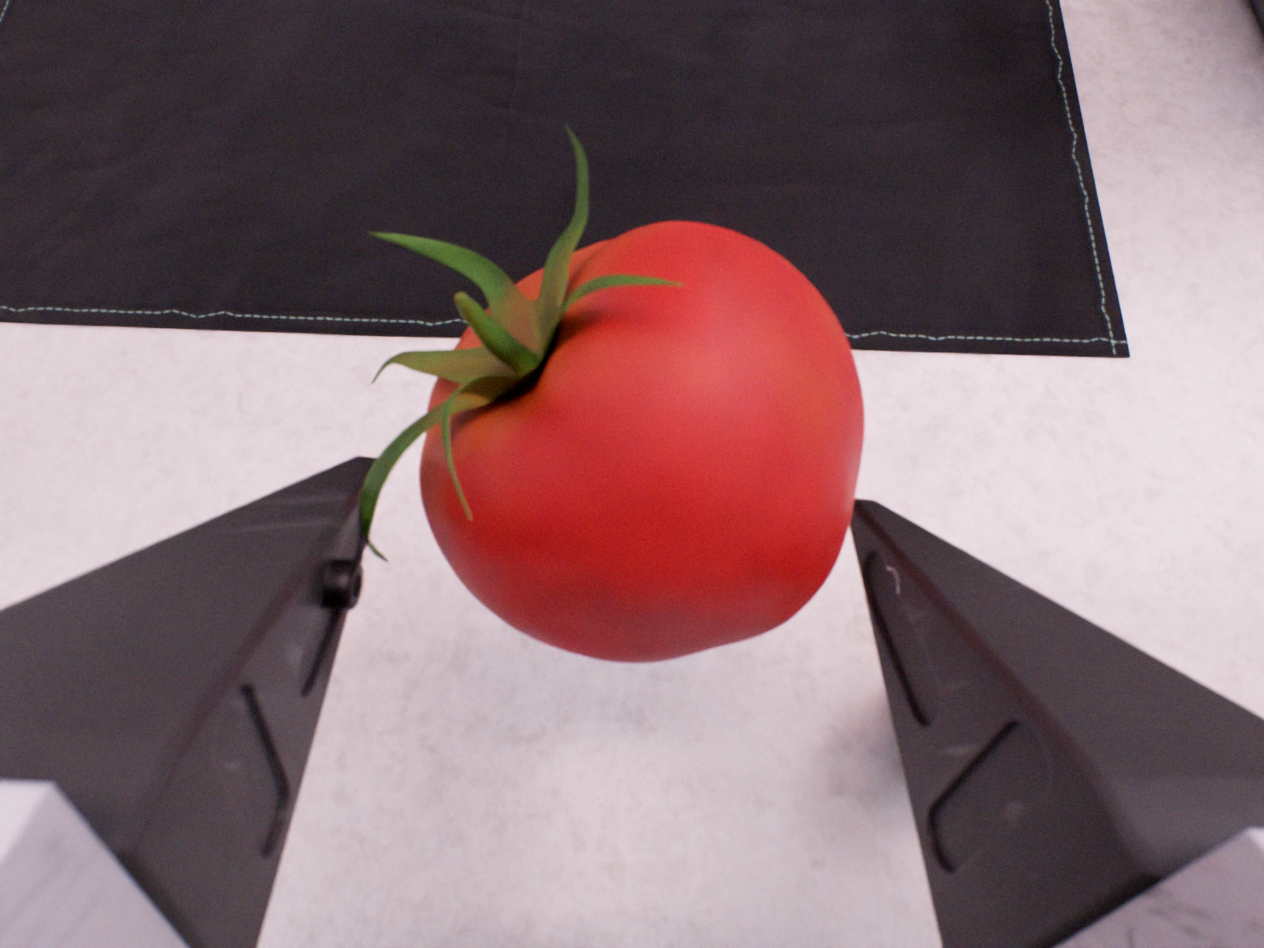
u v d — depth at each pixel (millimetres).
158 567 67
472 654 177
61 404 200
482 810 166
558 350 75
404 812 166
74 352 205
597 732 171
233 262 213
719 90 231
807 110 228
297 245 214
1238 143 223
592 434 67
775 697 173
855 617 179
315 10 244
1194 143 223
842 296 207
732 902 159
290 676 68
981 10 241
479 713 172
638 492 66
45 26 243
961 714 74
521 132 227
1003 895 65
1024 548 184
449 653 177
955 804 75
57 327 207
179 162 225
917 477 190
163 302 209
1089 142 224
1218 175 219
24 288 211
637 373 66
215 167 224
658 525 67
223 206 219
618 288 72
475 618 180
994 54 235
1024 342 201
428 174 222
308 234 216
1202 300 206
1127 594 180
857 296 207
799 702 172
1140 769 57
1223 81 231
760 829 164
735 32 239
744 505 68
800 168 221
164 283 211
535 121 228
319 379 201
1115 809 54
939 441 193
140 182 222
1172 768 58
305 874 162
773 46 237
